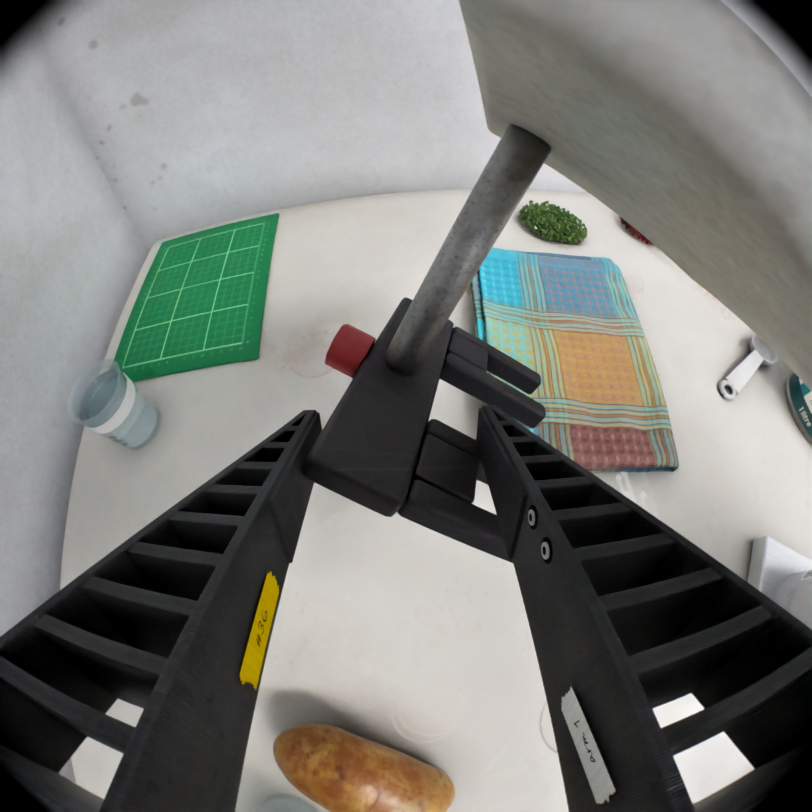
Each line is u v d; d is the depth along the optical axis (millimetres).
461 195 420
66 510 243
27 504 197
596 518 55
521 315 300
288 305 326
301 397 277
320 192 411
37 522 204
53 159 212
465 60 277
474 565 214
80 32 147
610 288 310
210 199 383
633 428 241
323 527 228
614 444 235
